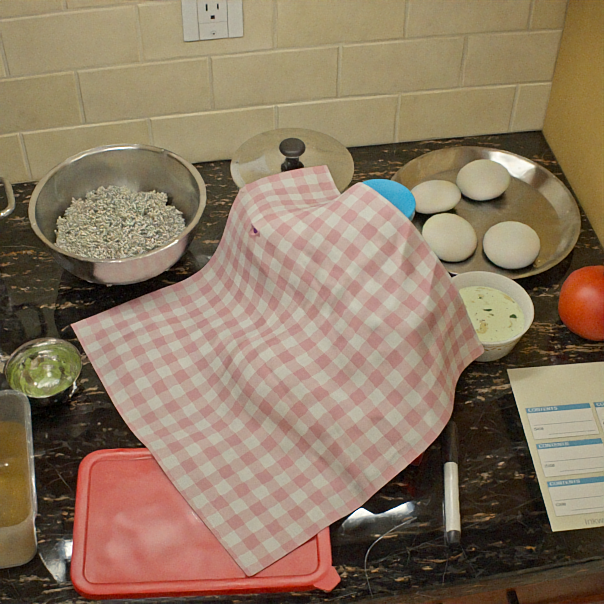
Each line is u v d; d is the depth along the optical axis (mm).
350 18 1194
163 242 1164
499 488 996
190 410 1055
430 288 1000
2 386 1075
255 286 1093
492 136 1363
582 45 1205
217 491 982
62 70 1182
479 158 1313
